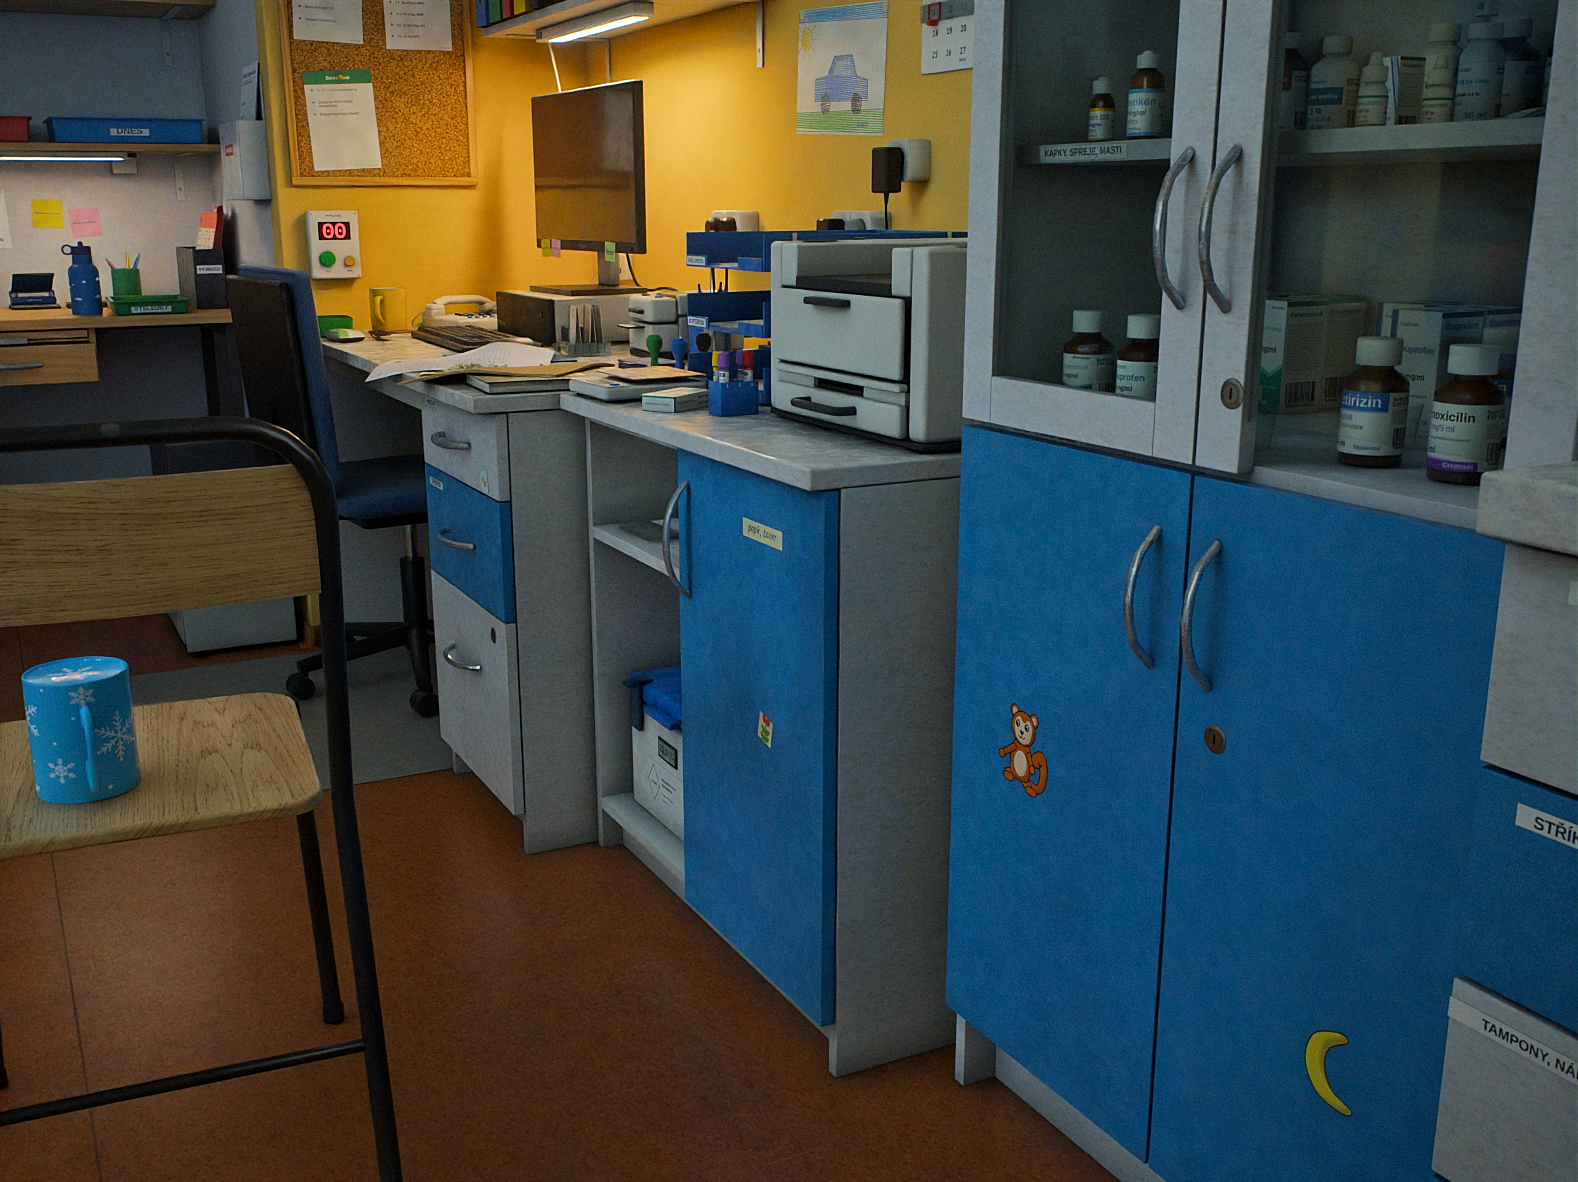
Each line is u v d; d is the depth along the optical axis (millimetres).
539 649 2387
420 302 3568
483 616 2453
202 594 1348
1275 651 1257
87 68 4007
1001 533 1579
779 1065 1855
